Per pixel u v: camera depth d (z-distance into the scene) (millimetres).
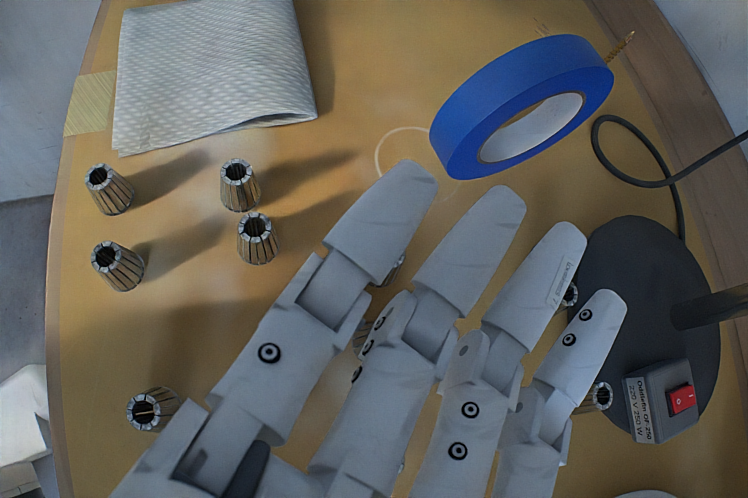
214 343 217
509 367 85
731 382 299
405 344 73
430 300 79
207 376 211
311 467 60
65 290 204
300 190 256
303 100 261
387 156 279
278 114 267
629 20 388
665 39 348
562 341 90
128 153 234
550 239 90
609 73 192
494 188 85
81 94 241
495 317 86
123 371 200
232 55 255
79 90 242
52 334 195
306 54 292
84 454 180
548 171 310
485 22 356
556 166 314
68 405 186
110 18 266
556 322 270
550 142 275
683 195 353
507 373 84
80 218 218
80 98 240
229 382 54
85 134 234
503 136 275
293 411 57
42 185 944
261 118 264
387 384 67
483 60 335
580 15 413
